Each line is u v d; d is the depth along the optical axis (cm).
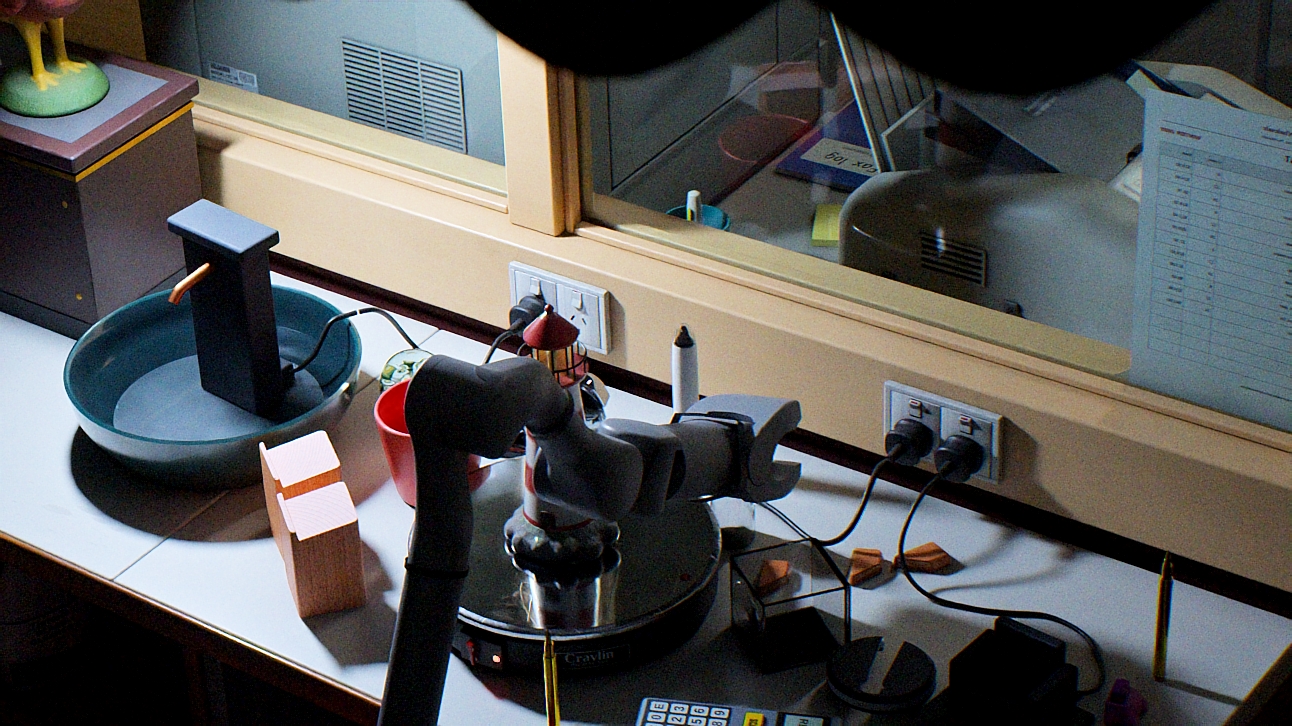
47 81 316.9
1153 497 261.6
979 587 266.0
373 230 315.6
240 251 289.5
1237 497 255.5
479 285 308.3
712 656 262.9
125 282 320.2
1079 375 267.5
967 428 271.1
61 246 316.6
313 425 289.8
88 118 314.1
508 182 302.8
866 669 254.3
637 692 260.2
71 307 320.4
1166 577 246.6
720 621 266.9
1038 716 243.9
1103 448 262.9
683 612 262.6
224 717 286.8
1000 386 269.4
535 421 233.2
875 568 269.1
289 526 271.6
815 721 249.1
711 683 259.9
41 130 313.2
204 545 287.3
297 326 309.4
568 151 297.2
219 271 294.5
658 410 296.3
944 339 275.4
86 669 330.2
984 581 266.7
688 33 54.0
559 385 233.4
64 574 288.3
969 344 274.0
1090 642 257.1
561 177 299.3
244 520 289.9
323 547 271.9
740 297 287.8
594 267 296.1
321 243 322.3
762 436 257.6
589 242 300.3
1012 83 52.6
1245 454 256.0
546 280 299.9
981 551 270.3
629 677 262.0
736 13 53.4
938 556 268.7
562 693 261.4
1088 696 251.8
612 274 294.7
